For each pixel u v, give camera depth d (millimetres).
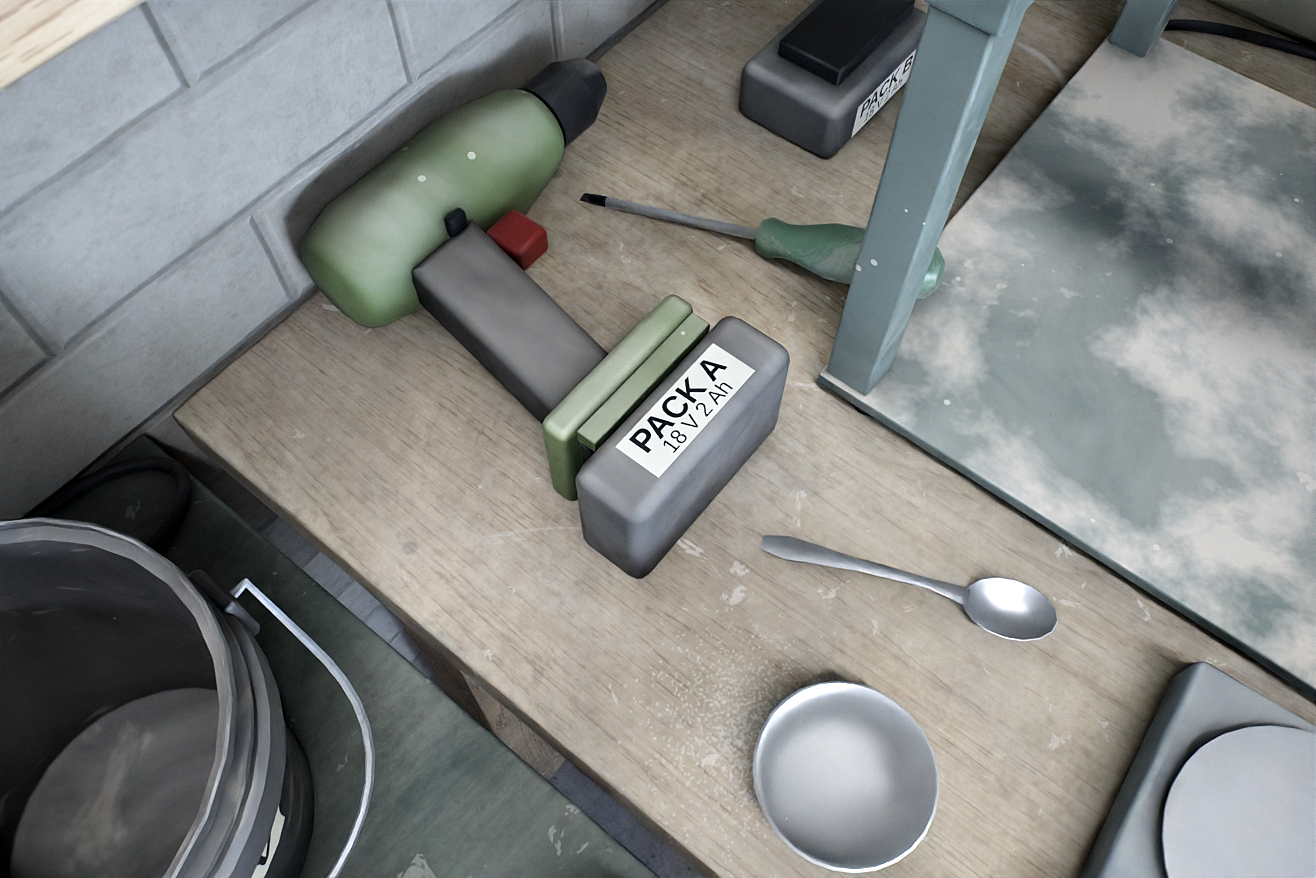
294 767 405
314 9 468
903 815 427
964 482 517
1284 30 687
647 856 1268
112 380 495
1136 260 561
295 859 407
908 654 473
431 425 530
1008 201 581
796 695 426
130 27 401
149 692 454
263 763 330
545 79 578
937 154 373
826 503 510
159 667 436
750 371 462
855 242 531
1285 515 485
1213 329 538
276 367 547
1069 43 679
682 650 473
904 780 434
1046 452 501
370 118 537
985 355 529
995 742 453
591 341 495
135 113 424
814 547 493
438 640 477
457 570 491
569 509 507
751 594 486
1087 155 599
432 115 575
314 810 436
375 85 526
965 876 426
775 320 565
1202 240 568
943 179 381
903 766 436
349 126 528
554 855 428
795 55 602
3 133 384
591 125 637
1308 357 530
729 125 639
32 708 416
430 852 429
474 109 549
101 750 445
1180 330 538
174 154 451
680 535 489
